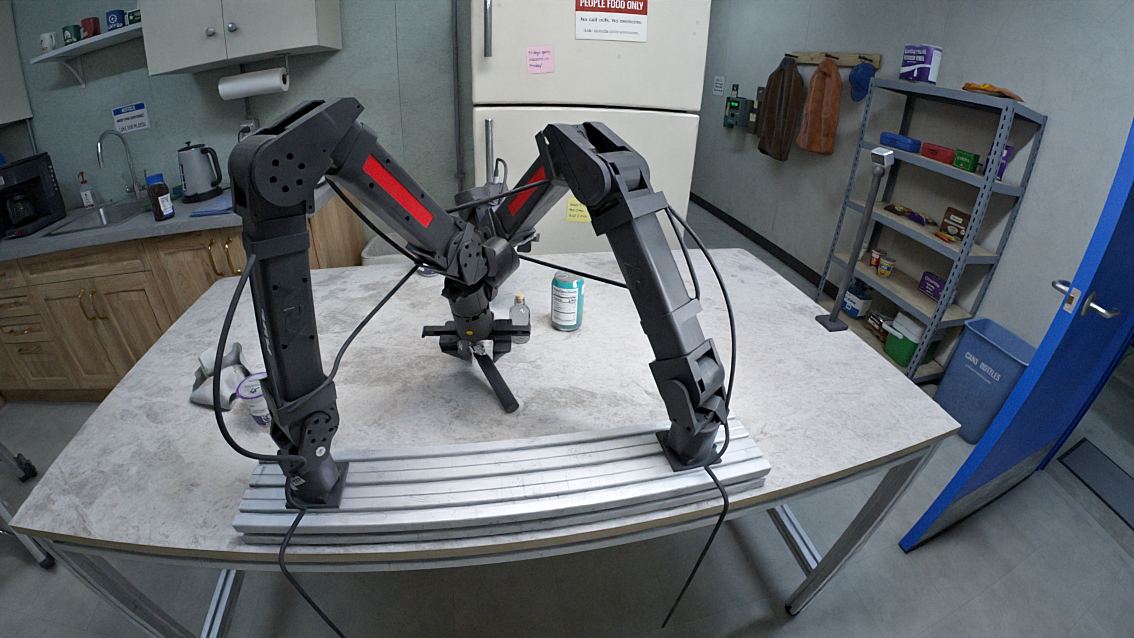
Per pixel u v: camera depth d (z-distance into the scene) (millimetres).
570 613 1056
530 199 583
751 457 535
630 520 497
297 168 312
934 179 1880
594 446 555
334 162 355
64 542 383
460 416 651
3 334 1196
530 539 472
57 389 1459
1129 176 485
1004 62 1330
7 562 775
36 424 1344
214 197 1452
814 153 2831
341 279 1056
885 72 2066
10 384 1314
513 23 1029
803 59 2730
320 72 1561
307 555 427
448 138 1816
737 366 780
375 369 741
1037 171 1293
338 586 1064
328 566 461
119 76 1313
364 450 526
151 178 1130
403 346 808
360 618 990
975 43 1450
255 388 574
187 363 712
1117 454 1294
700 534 1281
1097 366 921
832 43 2435
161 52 1121
